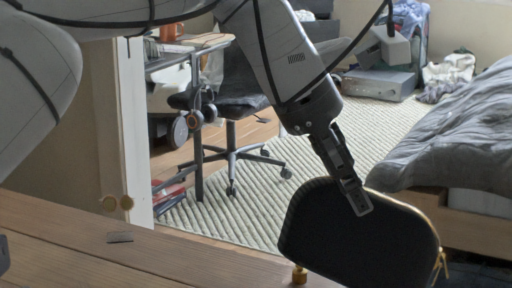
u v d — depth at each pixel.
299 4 5.171
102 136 2.659
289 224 0.891
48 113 0.515
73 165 2.814
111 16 0.614
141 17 0.629
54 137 2.818
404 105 4.831
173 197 3.301
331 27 5.163
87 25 0.555
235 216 3.202
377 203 0.845
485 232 2.382
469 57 4.987
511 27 5.116
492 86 2.822
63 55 0.507
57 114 0.524
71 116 2.735
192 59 2.970
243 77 3.483
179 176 3.169
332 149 0.779
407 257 0.829
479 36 5.252
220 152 3.614
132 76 2.616
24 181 2.994
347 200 0.851
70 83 0.524
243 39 0.769
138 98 2.670
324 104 0.792
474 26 5.247
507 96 2.745
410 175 2.408
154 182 3.414
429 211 2.460
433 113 2.958
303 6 5.184
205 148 3.798
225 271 1.277
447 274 0.846
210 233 3.069
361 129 4.352
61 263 1.304
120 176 2.678
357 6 5.647
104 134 2.651
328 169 0.822
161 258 1.323
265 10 0.751
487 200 2.374
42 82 0.497
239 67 3.525
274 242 2.972
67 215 1.498
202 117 2.994
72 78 0.524
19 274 1.264
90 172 2.779
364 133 4.297
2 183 3.073
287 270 1.280
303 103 0.788
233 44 3.551
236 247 2.933
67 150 2.804
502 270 2.739
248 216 3.226
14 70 0.478
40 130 0.517
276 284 1.234
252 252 2.892
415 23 4.974
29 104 0.494
